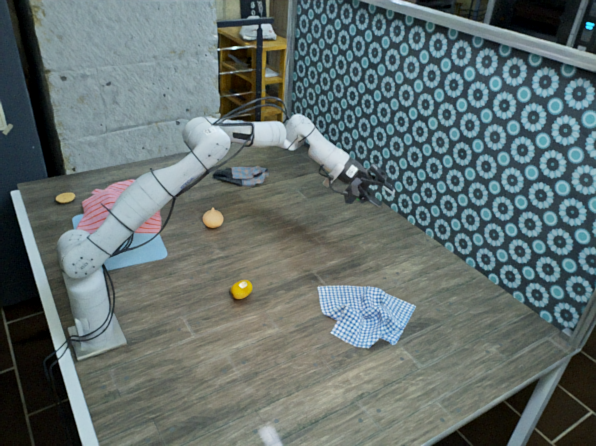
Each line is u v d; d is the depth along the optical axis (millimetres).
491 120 1568
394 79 1890
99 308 1308
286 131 1456
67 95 2200
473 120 1627
